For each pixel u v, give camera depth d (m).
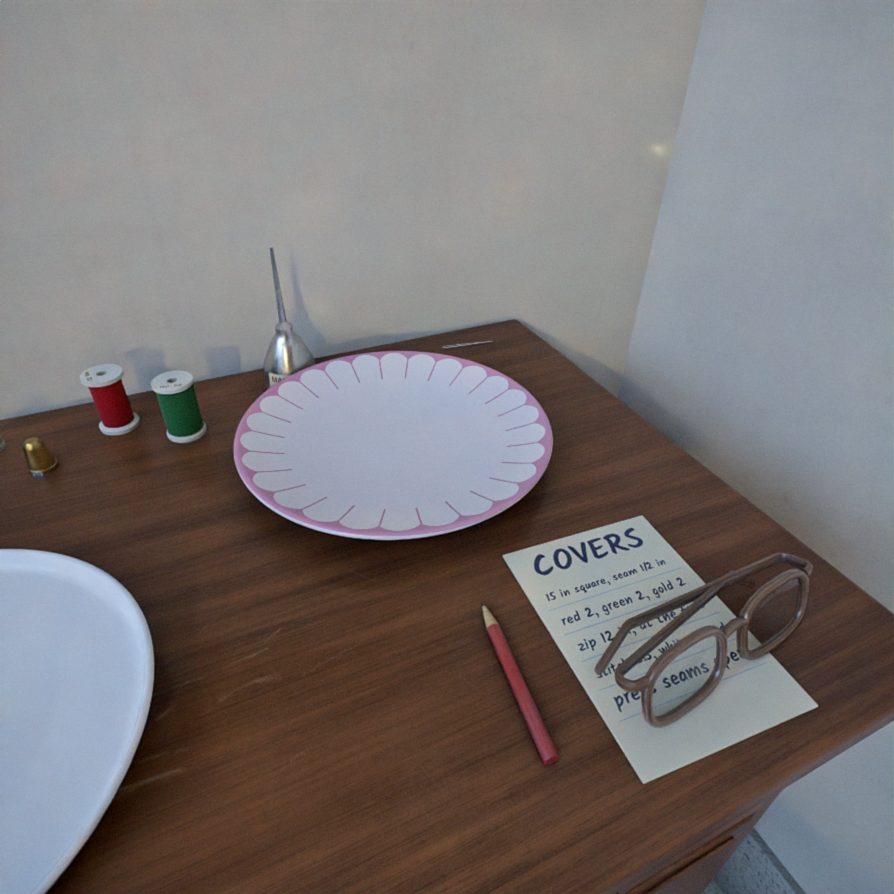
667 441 0.459
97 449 0.439
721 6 0.533
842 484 0.541
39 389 0.486
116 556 0.357
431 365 0.503
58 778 0.248
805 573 0.310
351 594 0.338
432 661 0.305
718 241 0.596
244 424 0.424
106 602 0.316
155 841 0.239
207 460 0.431
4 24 0.363
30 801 0.242
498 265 0.606
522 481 0.382
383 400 0.477
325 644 0.312
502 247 0.596
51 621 0.309
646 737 0.275
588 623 0.324
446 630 0.320
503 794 0.255
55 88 0.389
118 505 0.392
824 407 0.538
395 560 0.359
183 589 0.339
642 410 0.761
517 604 0.335
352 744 0.271
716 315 0.620
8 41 0.367
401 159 0.507
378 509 0.371
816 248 0.509
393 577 0.348
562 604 0.334
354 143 0.484
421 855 0.237
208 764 0.263
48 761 0.255
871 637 0.321
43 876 0.219
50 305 0.456
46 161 0.407
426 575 0.350
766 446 0.605
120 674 0.284
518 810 0.251
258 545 0.366
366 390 0.484
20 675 0.287
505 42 0.490
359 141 0.485
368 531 0.342
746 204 0.558
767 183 0.535
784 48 0.493
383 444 0.436
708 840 0.379
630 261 0.677
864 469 0.519
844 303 0.499
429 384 0.490
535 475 0.384
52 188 0.417
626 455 0.444
